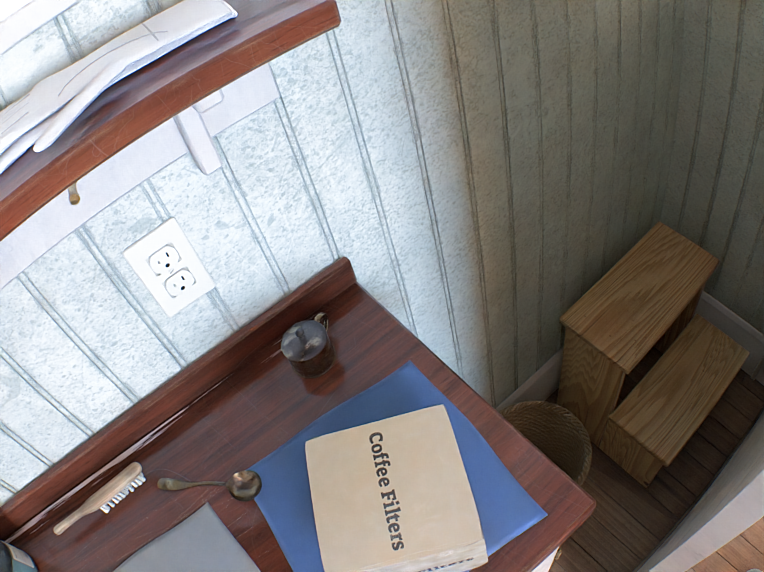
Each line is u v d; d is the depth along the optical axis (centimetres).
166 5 43.4
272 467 60.7
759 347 132.8
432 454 46.9
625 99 100.7
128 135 30.2
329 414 64.1
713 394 119.8
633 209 130.2
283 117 58.3
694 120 116.8
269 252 67.5
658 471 132.1
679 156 128.1
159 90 30.2
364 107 64.1
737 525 42.8
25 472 58.3
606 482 134.5
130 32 36.2
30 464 58.4
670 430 117.3
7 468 56.0
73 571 54.2
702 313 149.3
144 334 61.3
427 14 61.9
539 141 89.7
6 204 26.9
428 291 92.1
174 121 48.5
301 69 56.2
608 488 133.2
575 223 113.0
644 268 122.9
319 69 57.6
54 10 36.0
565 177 100.8
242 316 69.7
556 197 102.4
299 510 56.6
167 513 58.8
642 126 111.2
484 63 72.1
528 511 51.4
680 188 134.1
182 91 31.0
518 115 82.5
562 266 119.6
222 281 64.8
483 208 89.5
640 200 130.4
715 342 129.0
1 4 32.9
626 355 109.4
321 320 74.0
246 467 61.5
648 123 112.5
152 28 35.0
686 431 115.9
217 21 34.5
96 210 47.9
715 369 124.0
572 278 126.6
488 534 50.8
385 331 70.6
